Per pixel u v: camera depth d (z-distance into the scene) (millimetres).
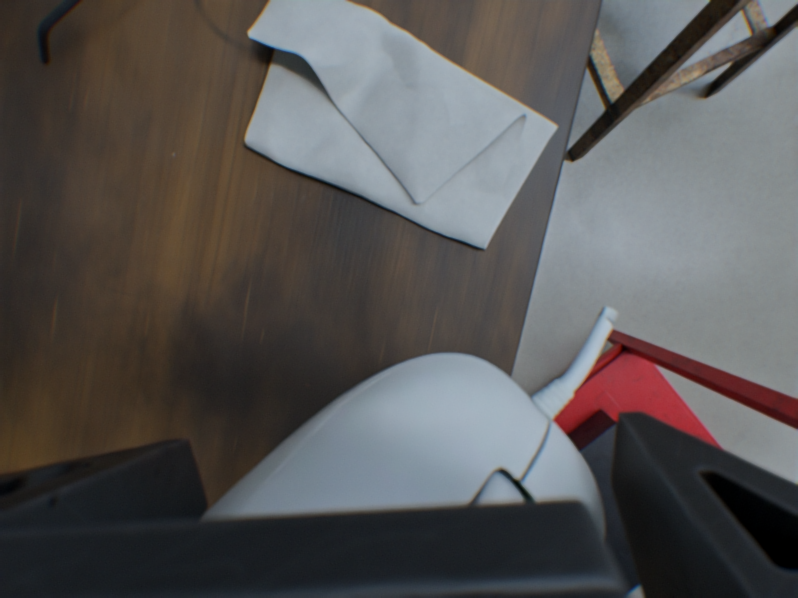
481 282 364
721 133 1209
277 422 379
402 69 337
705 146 1212
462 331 368
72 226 371
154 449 82
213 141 361
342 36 325
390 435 77
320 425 85
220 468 384
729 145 1210
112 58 359
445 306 367
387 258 365
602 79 968
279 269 368
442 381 84
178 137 362
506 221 360
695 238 1233
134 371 379
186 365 377
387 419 79
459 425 78
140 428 383
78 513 62
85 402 383
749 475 73
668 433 83
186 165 364
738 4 626
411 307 368
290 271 368
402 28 350
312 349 373
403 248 364
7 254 374
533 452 81
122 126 363
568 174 1229
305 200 363
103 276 373
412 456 75
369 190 346
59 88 362
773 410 642
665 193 1226
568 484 81
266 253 368
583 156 1211
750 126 1205
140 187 366
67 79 361
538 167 355
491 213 350
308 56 317
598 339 96
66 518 60
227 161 362
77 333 378
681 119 1209
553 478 80
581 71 349
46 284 375
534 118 350
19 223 372
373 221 363
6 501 55
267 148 349
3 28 359
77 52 359
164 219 368
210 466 384
